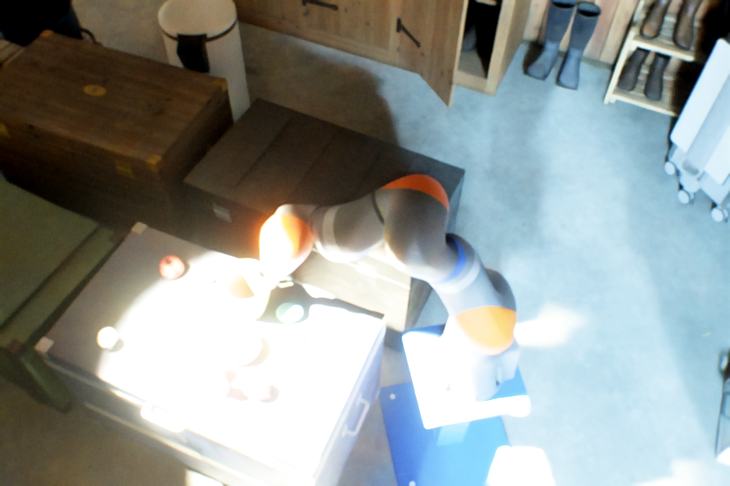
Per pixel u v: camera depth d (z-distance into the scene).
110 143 2.436
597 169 3.348
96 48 2.797
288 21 3.892
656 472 2.376
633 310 2.818
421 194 1.413
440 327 2.121
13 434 2.378
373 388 2.310
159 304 2.036
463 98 3.660
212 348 1.948
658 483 2.351
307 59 3.833
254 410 1.831
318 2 3.697
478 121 3.544
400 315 2.405
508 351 1.910
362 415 2.036
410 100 3.633
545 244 3.029
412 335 2.099
